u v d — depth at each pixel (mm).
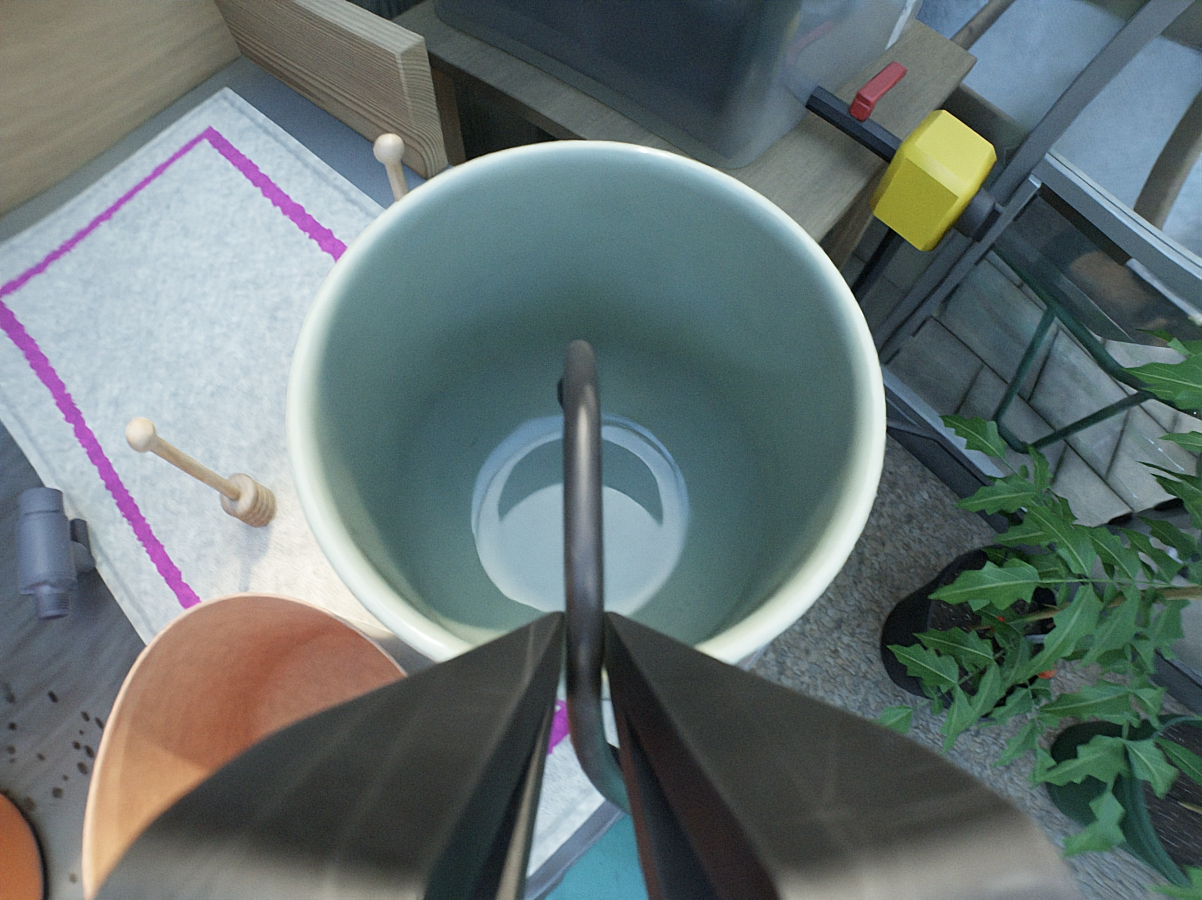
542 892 232
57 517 236
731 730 54
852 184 433
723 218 161
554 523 274
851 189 431
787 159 436
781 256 155
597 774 104
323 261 326
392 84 283
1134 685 710
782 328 177
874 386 135
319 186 345
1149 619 711
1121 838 558
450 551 260
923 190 377
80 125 337
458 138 634
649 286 216
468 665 71
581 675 94
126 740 153
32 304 311
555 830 240
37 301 312
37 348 301
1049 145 573
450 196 151
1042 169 600
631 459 286
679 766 54
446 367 235
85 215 336
